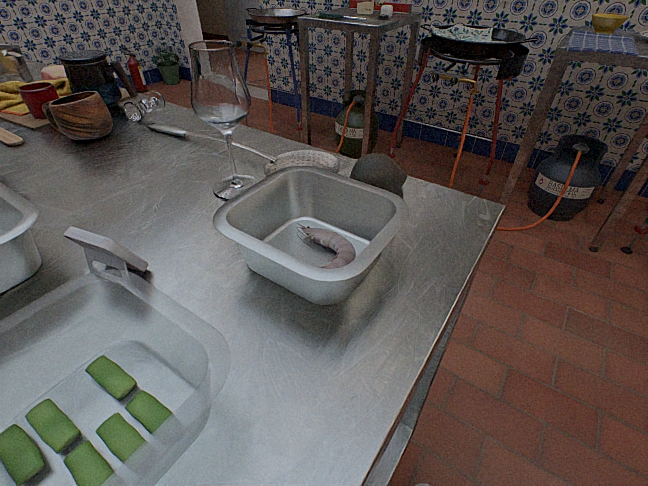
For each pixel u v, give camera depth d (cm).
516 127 228.3
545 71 204.4
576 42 139.4
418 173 230.2
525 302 147.1
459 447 104.4
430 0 217.9
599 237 165.9
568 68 197.8
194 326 33.5
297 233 44.2
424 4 220.9
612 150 206.3
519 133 229.2
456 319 60.7
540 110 152.4
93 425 26.5
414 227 45.4
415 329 33.3
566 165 176.0
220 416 27.1
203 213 47.6
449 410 112.7
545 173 182.3
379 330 33.2
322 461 24.8
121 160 59.2
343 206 42.8
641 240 178.5
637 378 121.4
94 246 34.1
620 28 178.0
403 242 43.1
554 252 171.2
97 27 317.1
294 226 45.3
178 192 51.6
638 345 131.4
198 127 70.0
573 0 182.2
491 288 153.0
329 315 34.5
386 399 28.2
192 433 26.1
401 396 28.3
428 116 257.0
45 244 42.5
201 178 54.7
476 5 206.3
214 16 502.8
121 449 24.4
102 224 45.6
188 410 27.4
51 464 24.5
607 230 162.4
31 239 37.3
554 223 189.2
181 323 33.7
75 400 28.0
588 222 190.0
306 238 43.4
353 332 33.0
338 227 44.6
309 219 46.4
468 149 253.1
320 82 293.1
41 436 25.1
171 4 340.7
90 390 28.6
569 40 145.7
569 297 149.3
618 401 115.2
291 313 34.7
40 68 102.8
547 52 199.3
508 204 203.0
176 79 371.4
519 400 115.3
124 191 51.7
